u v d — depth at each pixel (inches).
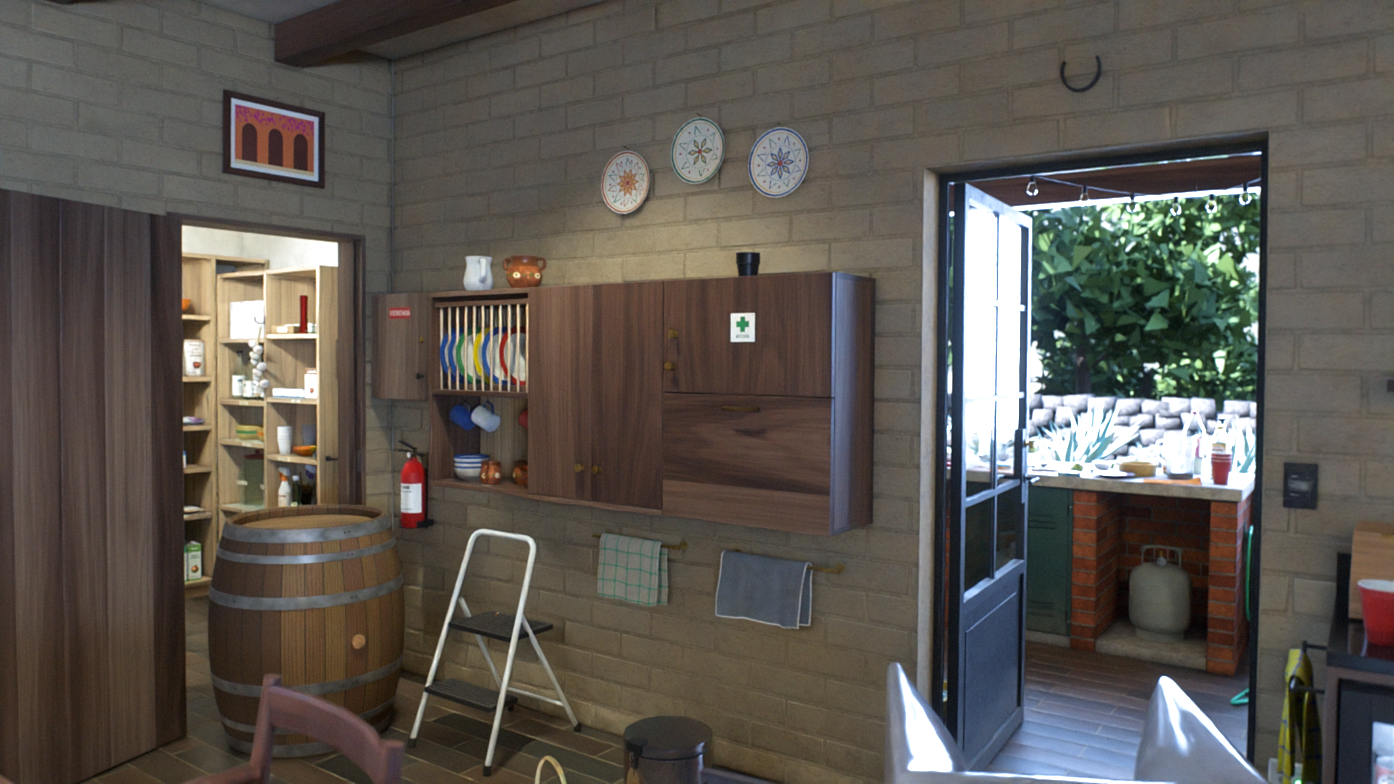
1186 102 101.81
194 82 148.27
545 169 156.05
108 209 132.96
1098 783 68.56
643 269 144.63
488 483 152.29
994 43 113.51
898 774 70.79
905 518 121.07
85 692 130.42
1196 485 181.15
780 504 117.84
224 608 138.15
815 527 115.09
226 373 235.33
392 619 147.32
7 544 119.91
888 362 121.99
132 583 137.48
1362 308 92.99
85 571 130.34
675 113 140.79
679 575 141.69
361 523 144.15
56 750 126.36
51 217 124.94
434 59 171.42
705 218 137.99
